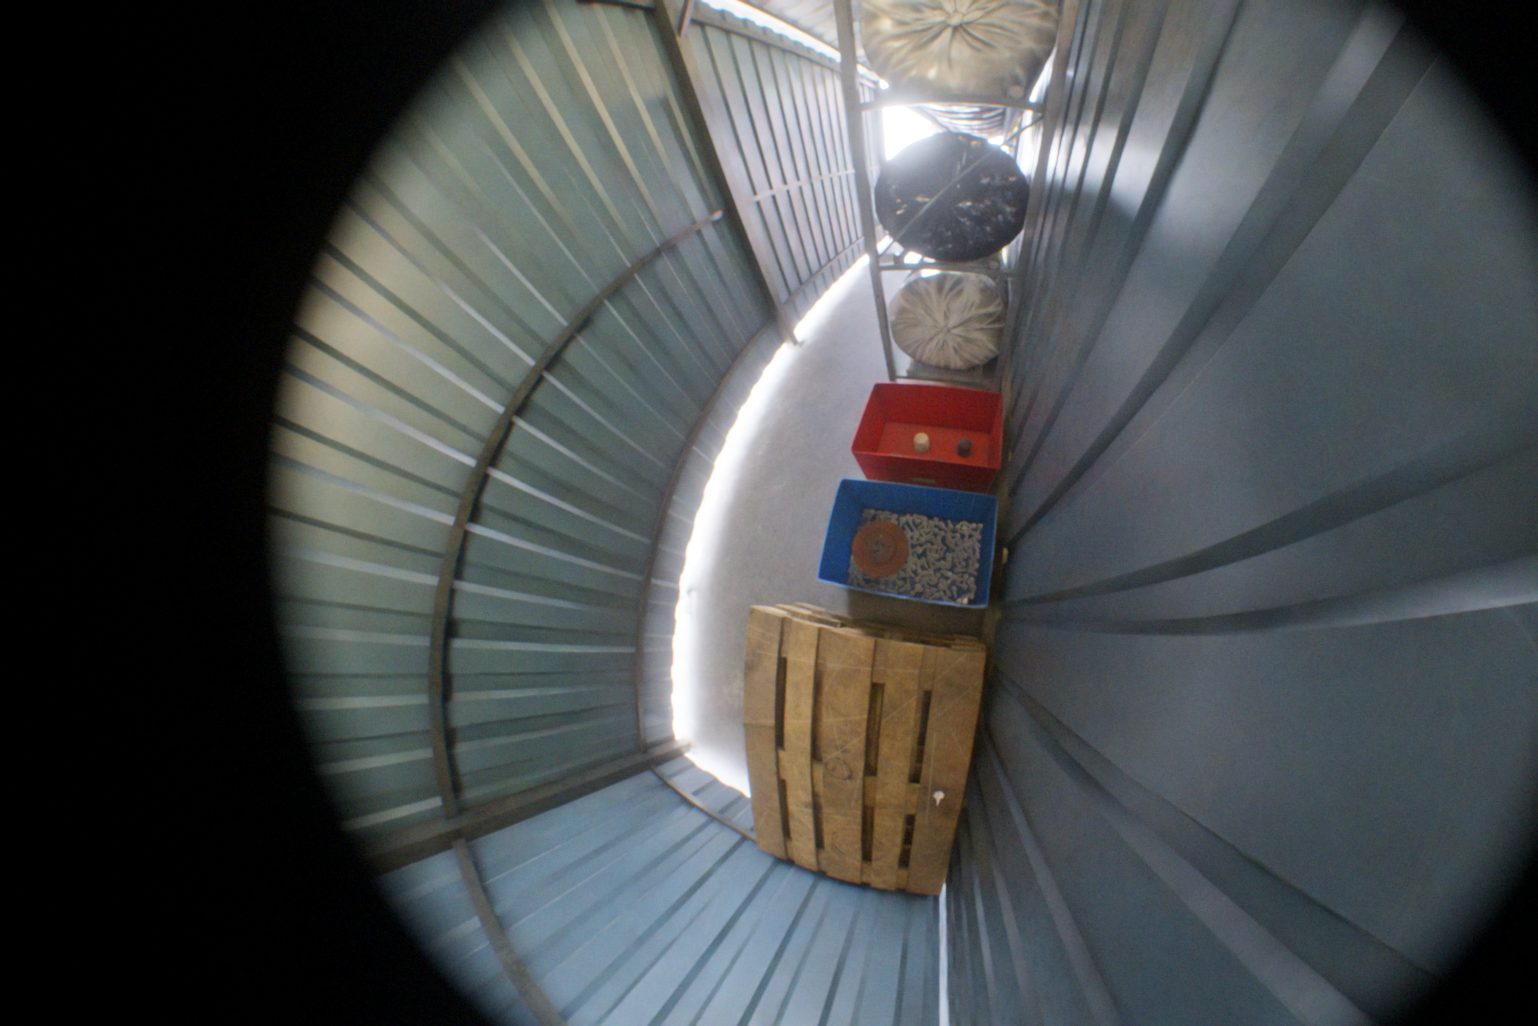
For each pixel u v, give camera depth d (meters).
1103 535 0.319
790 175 0.726
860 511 1.330
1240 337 0.091
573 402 0.322
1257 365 0.084
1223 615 0.124
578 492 0.429
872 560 1.185
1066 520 0.454
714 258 0.706
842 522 1.122
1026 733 0.404
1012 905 0.132
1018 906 0.122
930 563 1.259
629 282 0.339
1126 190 0.141
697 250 0.579
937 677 0.738
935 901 0.367
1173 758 0.105
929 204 0.543
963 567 1.273
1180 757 0.099
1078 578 0.373
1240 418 0.109
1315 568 0.056
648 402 0.736
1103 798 0.156
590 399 0.404
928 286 0.959
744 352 1.304
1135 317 0.226
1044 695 0.387
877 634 0.888
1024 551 0.708
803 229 1.230
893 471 1.229
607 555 0.601
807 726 0.657
